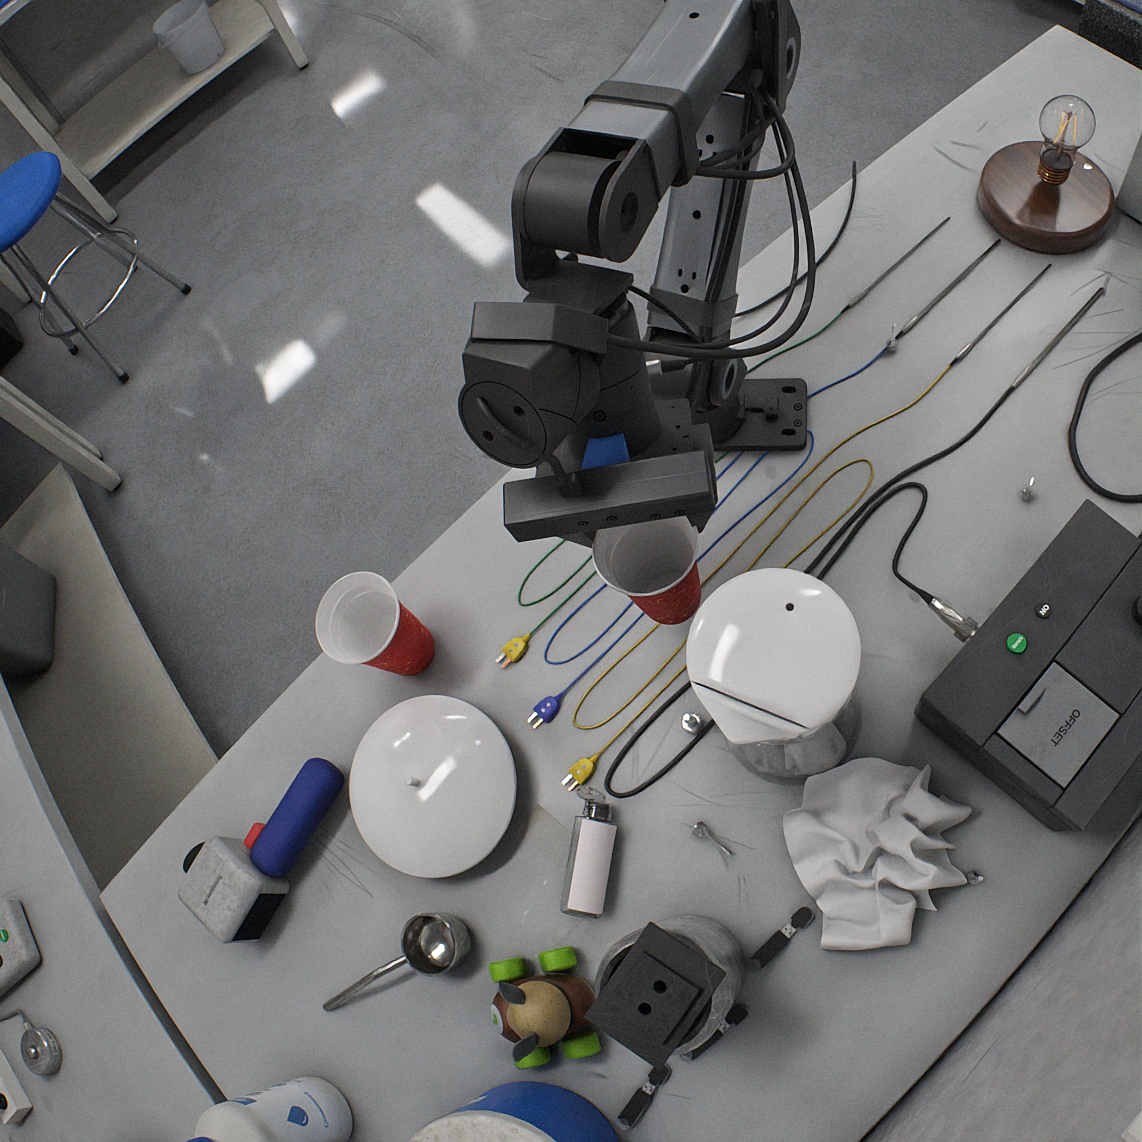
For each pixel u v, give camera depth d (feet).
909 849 2.010
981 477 2.632
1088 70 3.439
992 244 2.994
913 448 2.675
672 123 1.531
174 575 5.278
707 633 1.549
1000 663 2.099
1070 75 3.421
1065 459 2.654
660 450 1.778
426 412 5.781
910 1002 2.019
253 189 6.847
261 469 5.619
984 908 2.118
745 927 2.107
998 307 2.894
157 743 4.241
